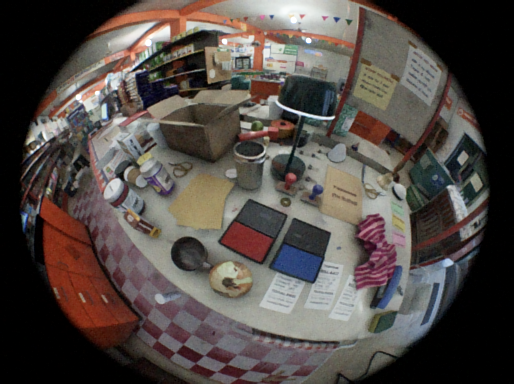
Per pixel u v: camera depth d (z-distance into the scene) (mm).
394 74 143
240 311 188
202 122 530
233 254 270
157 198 346
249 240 278
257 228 307
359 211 334
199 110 478
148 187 368
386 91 223
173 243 239
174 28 833
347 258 256
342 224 315
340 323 145
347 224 314
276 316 181
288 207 346
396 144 2306
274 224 314
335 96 174
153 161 284
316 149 510
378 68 171
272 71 6575
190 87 2201
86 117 1220
